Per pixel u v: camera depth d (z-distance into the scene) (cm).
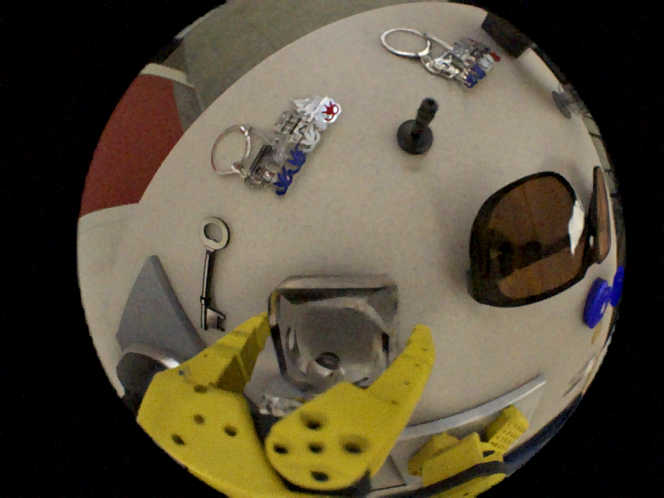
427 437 12.6
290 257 12.7
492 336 12.1
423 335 9.3
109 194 31.2
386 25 9.5
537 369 12.0
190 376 5.4
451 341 12.4
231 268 13.3
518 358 12.1
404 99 10.5
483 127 10.2
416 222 11.6
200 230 12.7
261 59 92.3
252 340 9.0
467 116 10.2
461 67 9.4
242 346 7.9
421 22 9.0
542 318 11.4
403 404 5.6
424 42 9.5
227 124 11.8
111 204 32.1
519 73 8.7
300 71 10.8
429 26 9.0
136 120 43.8
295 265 12.7
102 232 27.0
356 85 10.7
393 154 11.2
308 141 11.3
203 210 12.9
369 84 10.6
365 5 77.5
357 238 12.1
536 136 9.6
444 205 11.3
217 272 13.5
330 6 79.7
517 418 9.7
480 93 9.8
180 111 77.8
